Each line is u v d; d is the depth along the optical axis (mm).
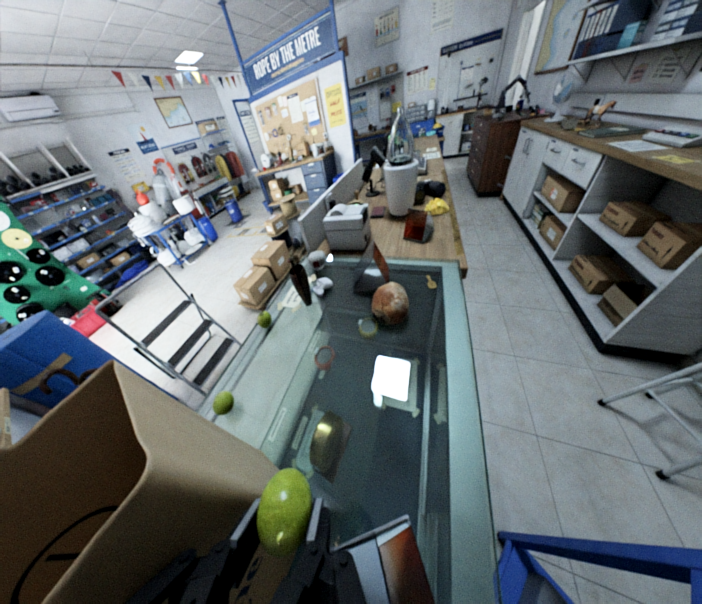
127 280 4141
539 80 2413
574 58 1552
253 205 6010
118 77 3165
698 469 685
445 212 816
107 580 68
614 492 717
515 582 568
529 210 1984
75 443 128
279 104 3650
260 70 3431
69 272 2815
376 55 4435
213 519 112
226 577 89
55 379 868
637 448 780
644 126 1161
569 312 1314
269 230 2572
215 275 3094
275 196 4567
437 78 4292
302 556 90
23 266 2393
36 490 112
